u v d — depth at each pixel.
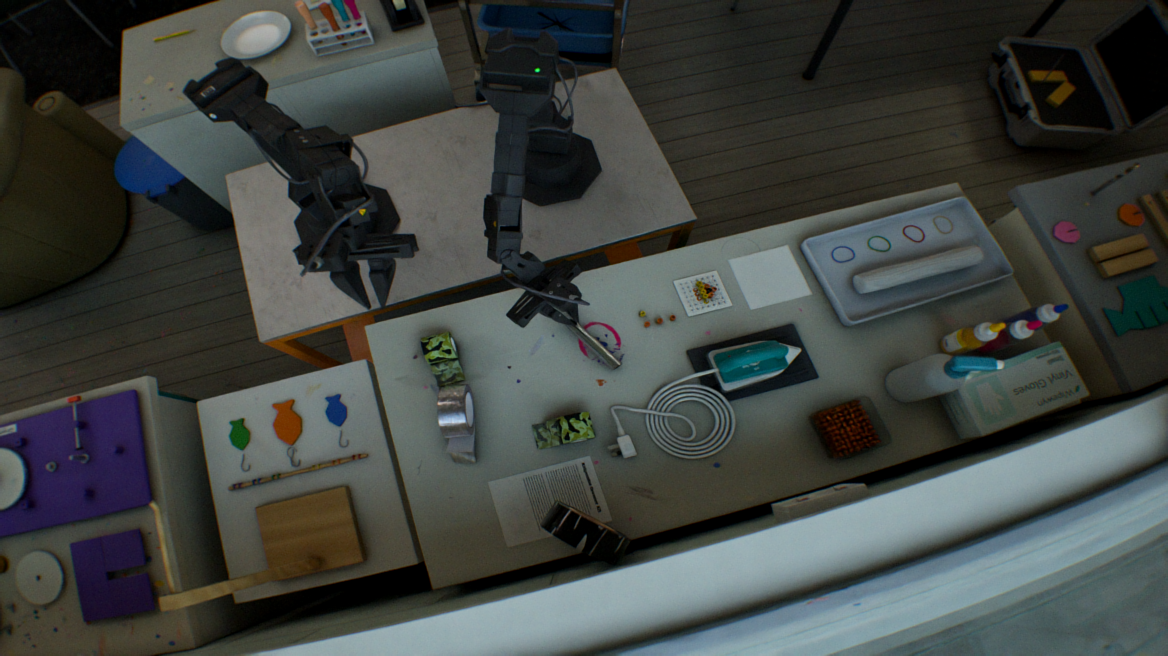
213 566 1.137
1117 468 0.743
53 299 2.035
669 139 2.132
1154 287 1.021
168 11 2.461
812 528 0.741
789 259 1.121
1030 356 0.981
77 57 2.410
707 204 2.047
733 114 2.157
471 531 0.992
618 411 1.045
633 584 0.729
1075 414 1.053
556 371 1.071
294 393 1.178
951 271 1.098
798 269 1.114
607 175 1.244
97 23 2.473
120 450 1.068
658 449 1.022
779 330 1.073
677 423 1.035
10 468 1.059
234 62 0.828
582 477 1.012
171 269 2.049
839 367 1.054
